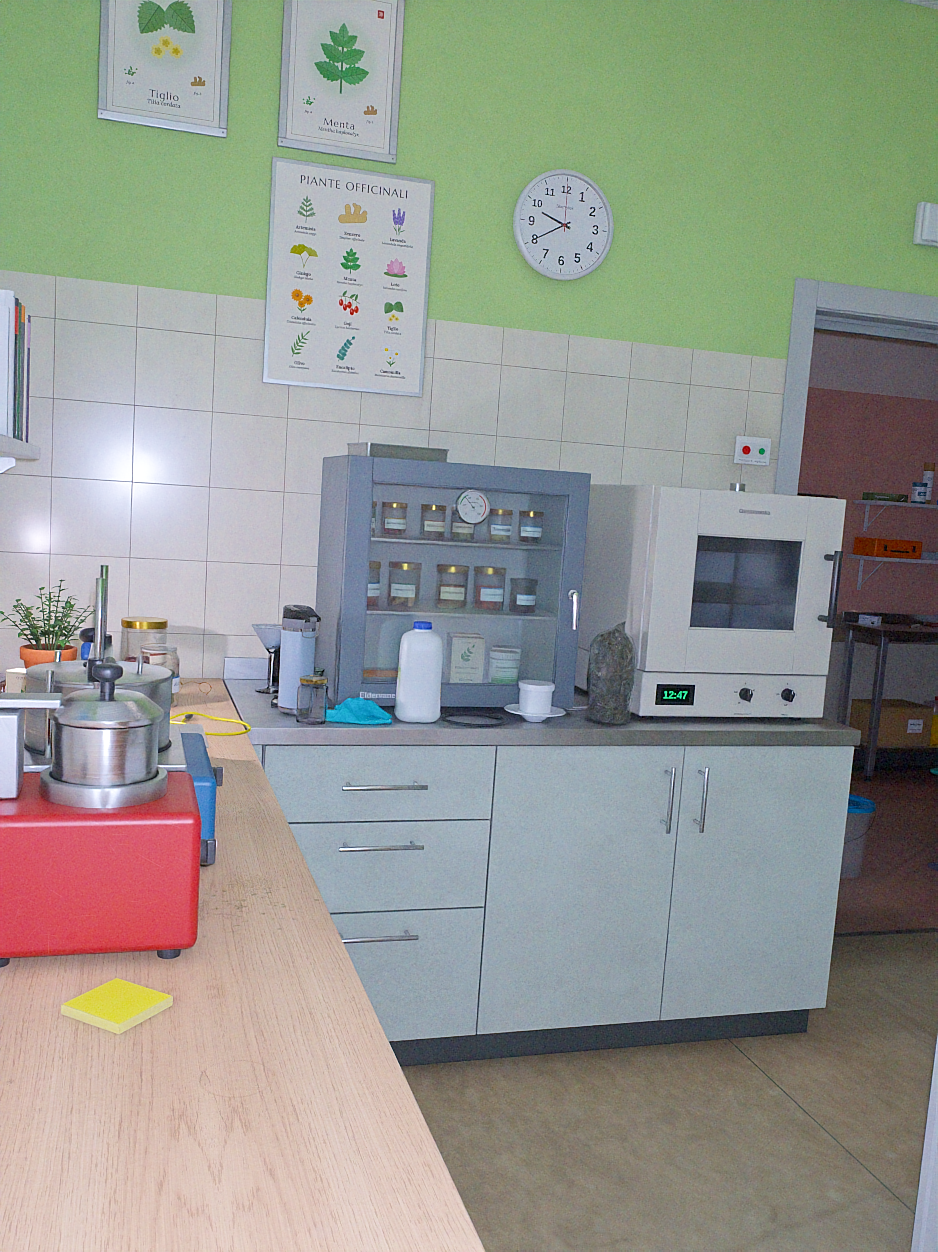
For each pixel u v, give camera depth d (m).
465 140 3.099
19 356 1.947
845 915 4.105
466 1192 2.315
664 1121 2.636
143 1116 0.944
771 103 3.339
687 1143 2.550
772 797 2.926
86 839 1.203
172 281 2.934
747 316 3.411
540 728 2.699
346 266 3.046
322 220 3.012
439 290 3.135
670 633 2.847
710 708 2.915
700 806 2.869
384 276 3.078
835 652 6.528
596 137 3.203
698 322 3.368
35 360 2.867
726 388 3.423
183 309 2.951
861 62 3.404
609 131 3.211
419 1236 0.814
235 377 3.011
